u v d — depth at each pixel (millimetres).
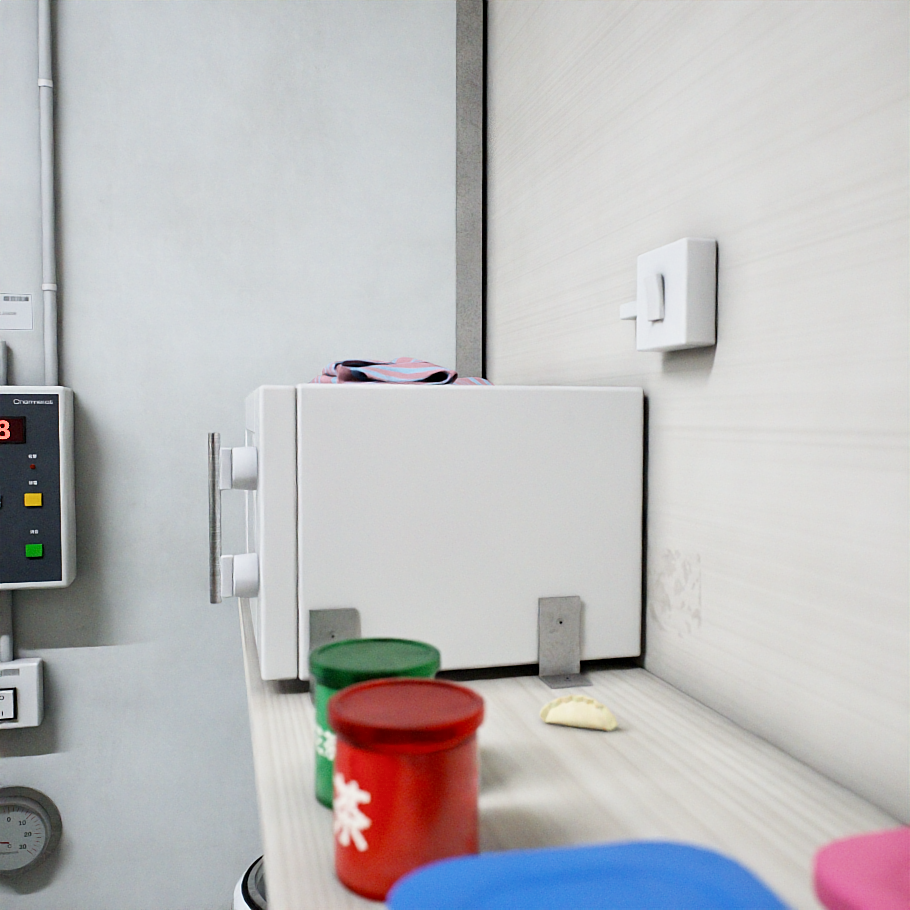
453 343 1337
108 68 1200
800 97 623
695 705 748
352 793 448
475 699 478
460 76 1320
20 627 1204
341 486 772
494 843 506
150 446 1235
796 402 630
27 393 1129
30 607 1206
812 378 613
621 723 704
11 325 1183
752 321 681
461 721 445
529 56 1158
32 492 1135
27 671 1177
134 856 1254
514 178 1222
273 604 763
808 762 622
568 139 1033
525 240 1181
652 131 834
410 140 1307
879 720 554
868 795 564
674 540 802
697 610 764
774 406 655
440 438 793
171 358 1237
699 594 761
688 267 719
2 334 1182
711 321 726
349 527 776
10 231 1179
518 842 507
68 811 1229
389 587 787
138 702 1246
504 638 816
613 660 886
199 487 1254
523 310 1191
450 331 1335
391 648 589
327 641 772
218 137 1240
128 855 1252
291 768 613
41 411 1133
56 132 1188
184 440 1246
